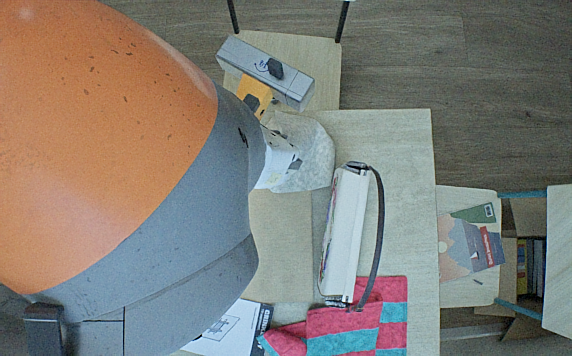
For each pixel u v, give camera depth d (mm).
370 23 1497
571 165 1437
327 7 1504
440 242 958
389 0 1508
